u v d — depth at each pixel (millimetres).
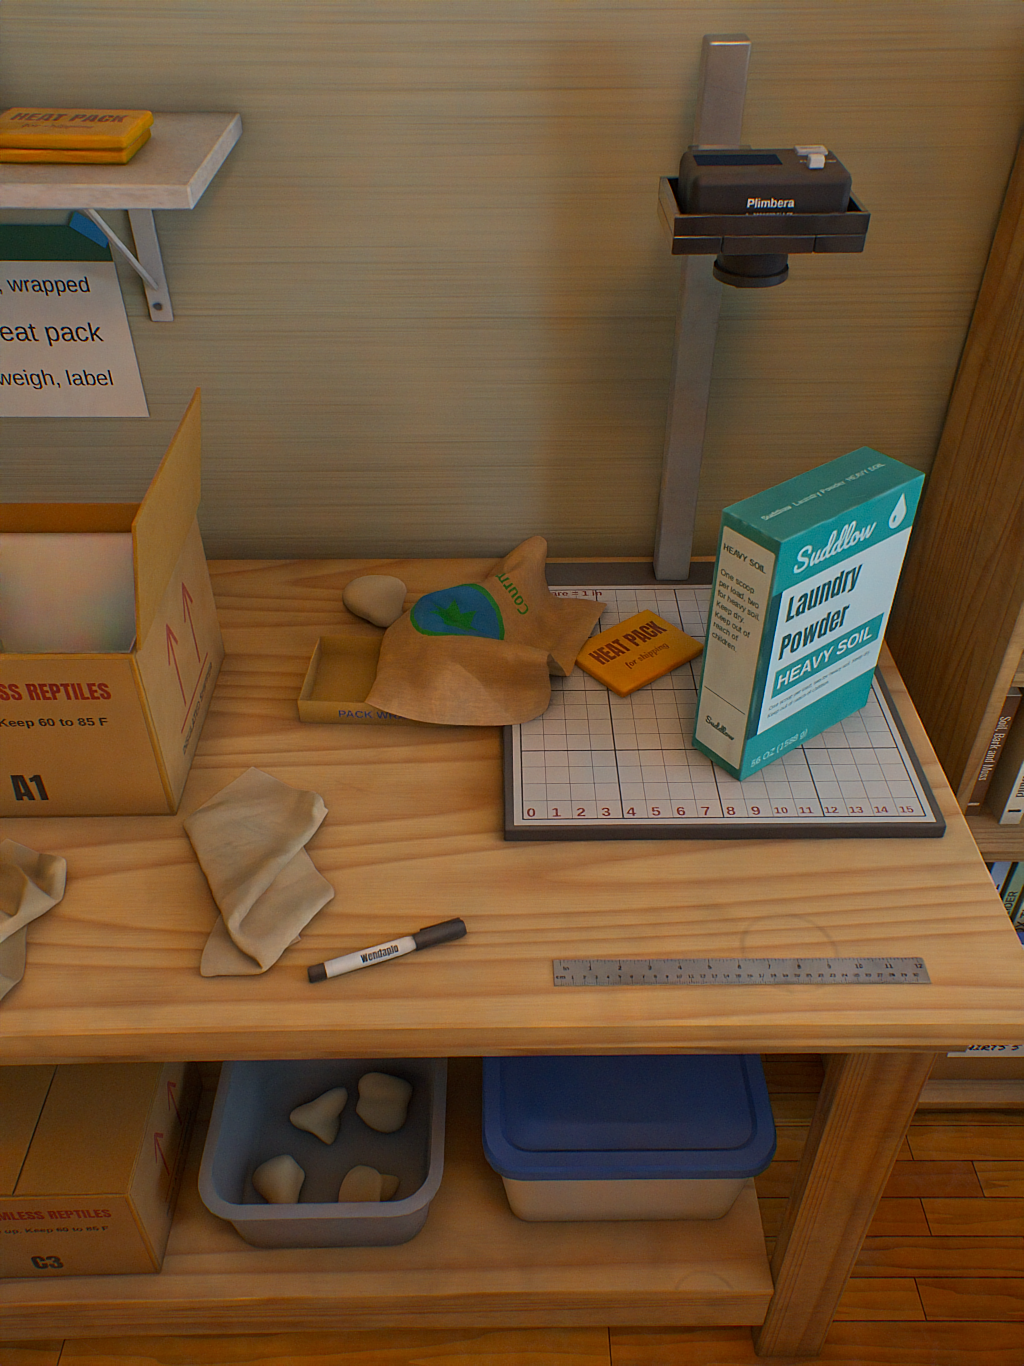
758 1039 943
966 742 1301
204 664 1216
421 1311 1468
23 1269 1437
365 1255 1470
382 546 1481
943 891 1036
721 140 1080
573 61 1131
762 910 1018
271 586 1417
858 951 983
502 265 1255
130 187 962
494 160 1187
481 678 1185
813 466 1417
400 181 1199
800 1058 1914
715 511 1455
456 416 1367
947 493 1350
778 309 1291
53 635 1262
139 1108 1407
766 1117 1403
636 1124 1397
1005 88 1154
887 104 1161
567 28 1113
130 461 1399
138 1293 1437
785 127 1172
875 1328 1592
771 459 1410
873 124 1172
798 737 1149
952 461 1335
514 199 1211
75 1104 1412
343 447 1391
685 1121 1400
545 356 1321
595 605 1333
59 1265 1433
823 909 1019
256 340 1305
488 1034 934
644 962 972
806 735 1158
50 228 1223
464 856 1068
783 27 1116
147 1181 1399
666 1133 1392
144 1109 1406
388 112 1157
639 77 1141
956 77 1147
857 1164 1246
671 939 993
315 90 1144
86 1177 1340
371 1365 1554
